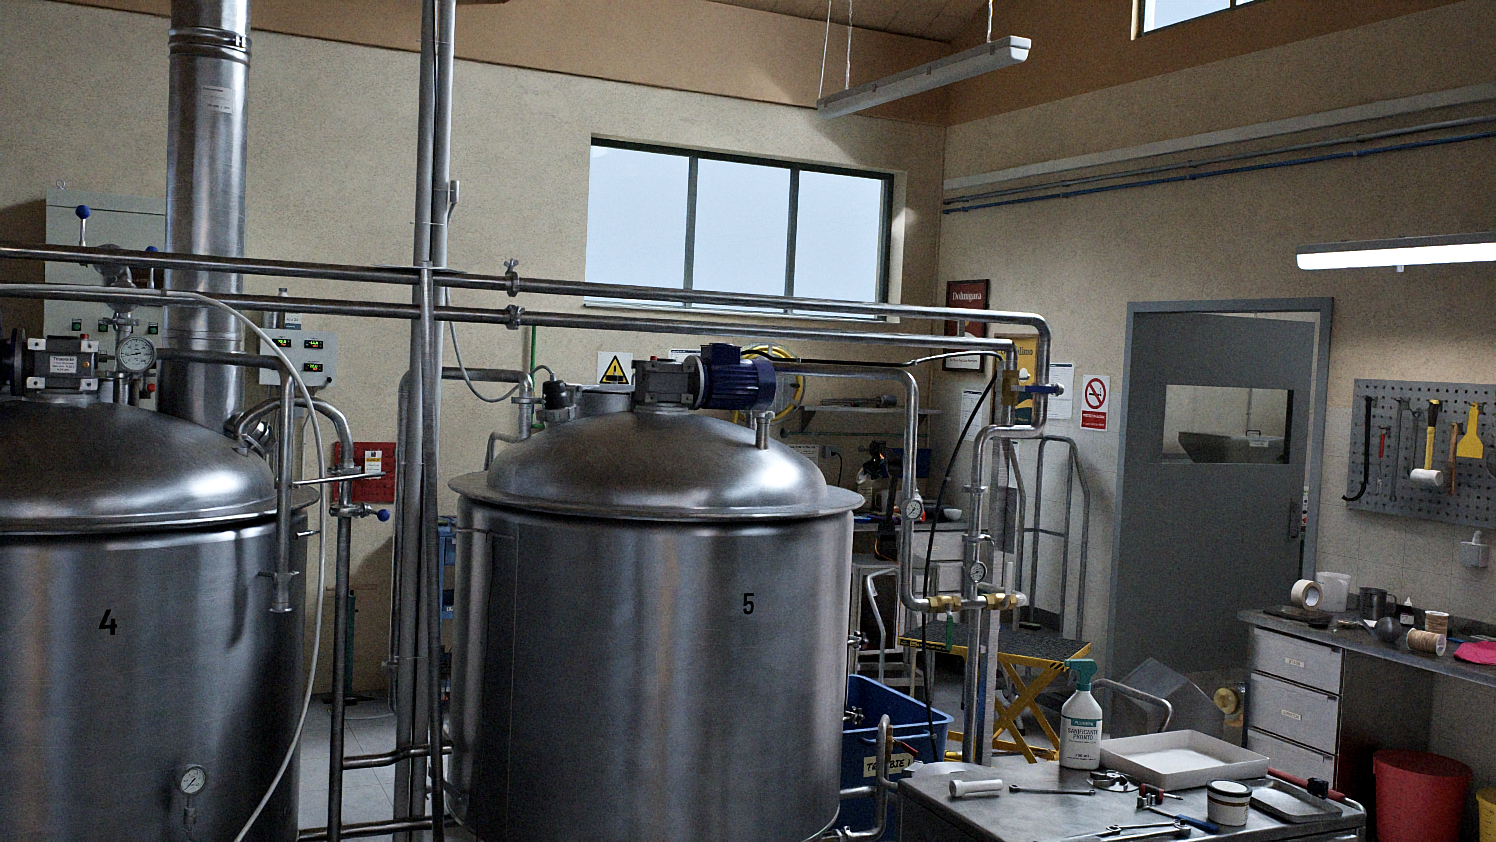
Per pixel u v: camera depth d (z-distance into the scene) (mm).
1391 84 5044
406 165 6477
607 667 3242
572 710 3265
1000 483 4275
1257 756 3097
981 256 7457
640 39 6929
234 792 2953
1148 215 6236
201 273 3409
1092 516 6547
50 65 5782
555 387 3755
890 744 4030
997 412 4279
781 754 3393
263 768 3048
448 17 3563
